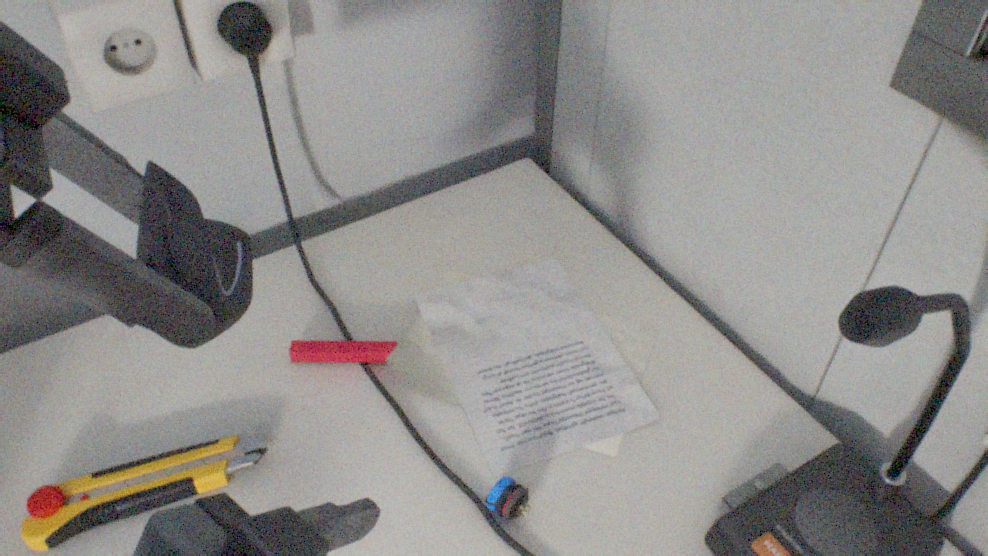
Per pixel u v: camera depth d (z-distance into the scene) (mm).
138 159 762
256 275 809
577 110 861
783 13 589
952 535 635
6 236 338
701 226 755
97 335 752
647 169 793
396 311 777
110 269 369
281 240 910
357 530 493
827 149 600
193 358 734
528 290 797
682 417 694
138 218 484
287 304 782
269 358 734
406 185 961
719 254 748
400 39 836
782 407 702
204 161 799
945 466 615
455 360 733
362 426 684
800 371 713
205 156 797
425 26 843
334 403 700
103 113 719
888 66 534
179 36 670
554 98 890
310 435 677
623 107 790
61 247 351
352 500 635
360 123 872
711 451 670
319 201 905
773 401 707
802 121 610
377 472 653
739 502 633
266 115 740
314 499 636
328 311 776
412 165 947
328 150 871
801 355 704
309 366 728
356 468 655
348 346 723
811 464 623
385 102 873
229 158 812
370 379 715
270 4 695
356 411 695
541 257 831
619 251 839
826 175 609
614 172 843
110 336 751
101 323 762
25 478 646
